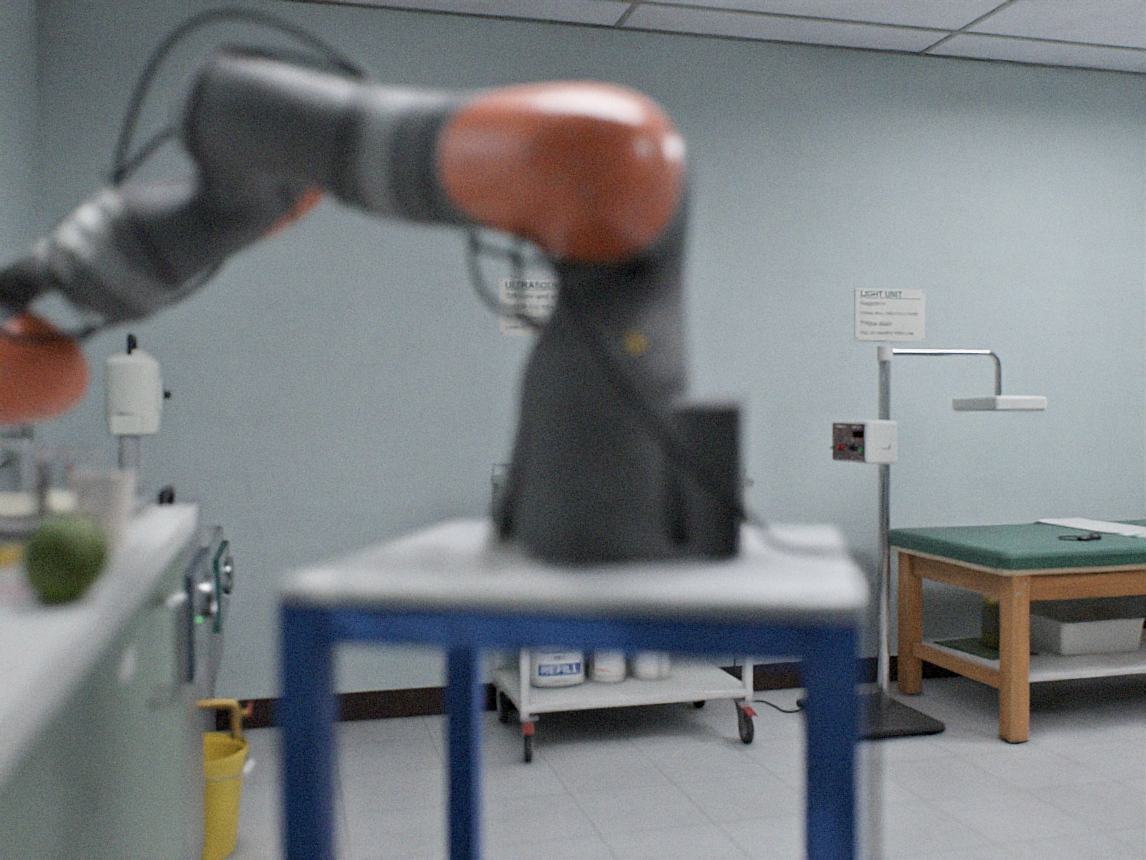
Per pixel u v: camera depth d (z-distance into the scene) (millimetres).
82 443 3472
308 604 878
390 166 1075
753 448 4051
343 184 1107
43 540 883
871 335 4157
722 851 2602
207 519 3573
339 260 3658
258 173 1140
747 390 4039
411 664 3752
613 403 980
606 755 3326
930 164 4207
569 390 988
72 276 1175
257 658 3623
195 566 2103
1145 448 4488
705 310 3990
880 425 3522
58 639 771
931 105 4202
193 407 3553
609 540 955
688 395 1031
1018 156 4304
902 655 4022
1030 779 3096
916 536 3847
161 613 1530
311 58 1128
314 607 877
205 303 3555
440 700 3774
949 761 3257
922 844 2639
